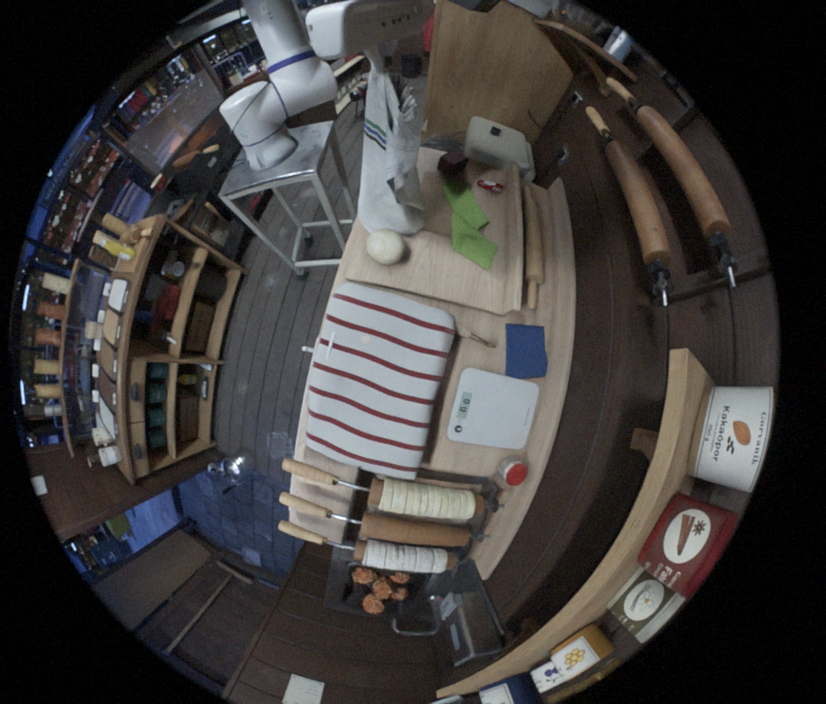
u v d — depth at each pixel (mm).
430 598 451
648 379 197
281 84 264
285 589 486
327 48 71
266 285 1416
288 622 321
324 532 466
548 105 384
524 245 495
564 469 342
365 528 386
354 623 407
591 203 349
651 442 117
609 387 289
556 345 471
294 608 403
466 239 491
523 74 295
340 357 445
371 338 451
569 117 325
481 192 517
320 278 1418
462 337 505
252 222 731
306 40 158
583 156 332
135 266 480
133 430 537
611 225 292
